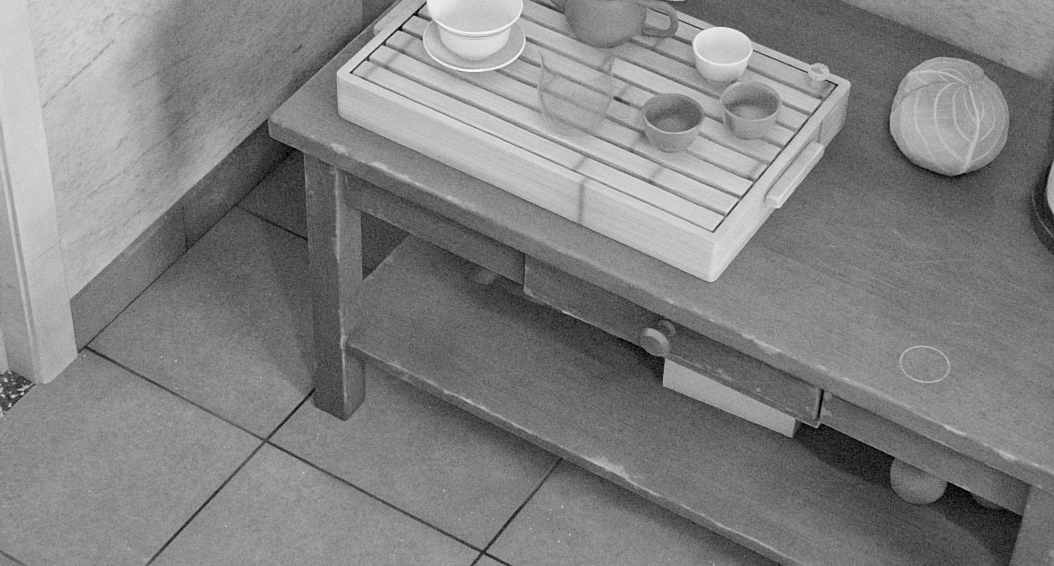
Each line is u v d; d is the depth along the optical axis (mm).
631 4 2502
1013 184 2493
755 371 2402
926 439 2334
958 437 2253
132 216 2914
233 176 3070
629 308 2449
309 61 3143
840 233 2433
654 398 2709
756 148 2434
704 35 2502
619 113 2466
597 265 2392
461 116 2456
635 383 2724
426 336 2767
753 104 2457
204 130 2981
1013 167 2512
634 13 2508
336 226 2623
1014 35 2642
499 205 2448
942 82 2439
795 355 2313
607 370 2737
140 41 2773
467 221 2457
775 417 2664
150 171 2909
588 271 2401
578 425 2677
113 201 2863
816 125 2462
